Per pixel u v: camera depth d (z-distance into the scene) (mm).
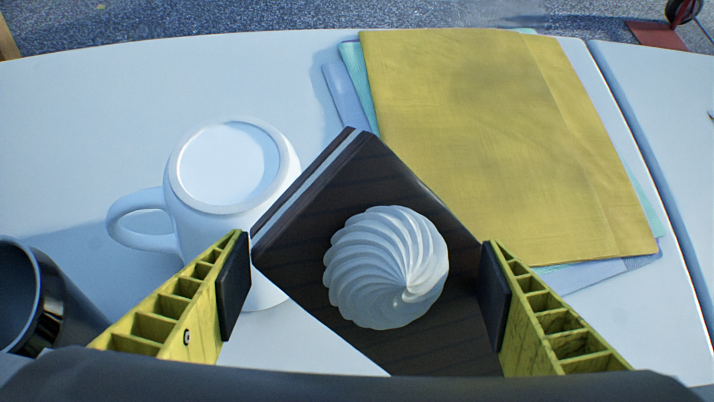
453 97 388
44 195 330
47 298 178
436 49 418
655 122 406
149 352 98
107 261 307
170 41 422
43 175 339
